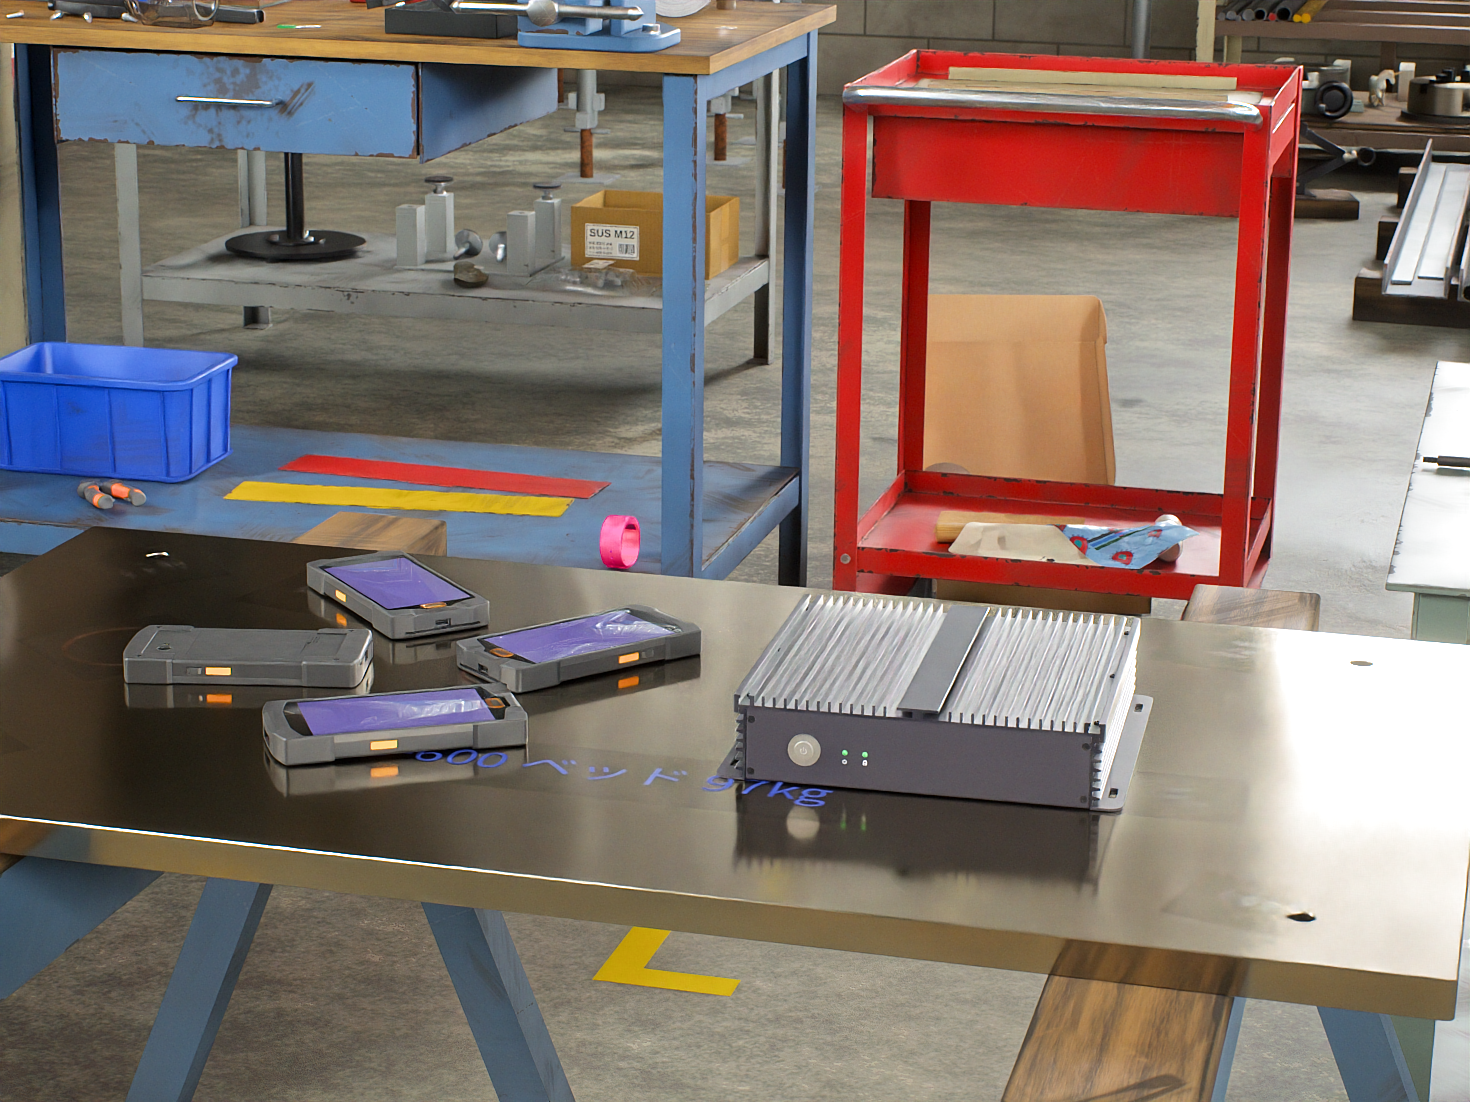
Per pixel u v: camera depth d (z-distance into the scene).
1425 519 2.484
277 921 3.244
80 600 2.139
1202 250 7.210
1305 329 6.331
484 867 1.667
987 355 4.756
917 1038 2.984
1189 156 3.678
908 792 1.785
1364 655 2.055
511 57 3.623
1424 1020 2.410
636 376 5.820
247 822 1.728
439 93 3.750
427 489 4.169
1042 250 7.183
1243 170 3.632
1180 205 3.696
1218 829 1.737
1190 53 9.514
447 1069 2.904
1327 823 1.749
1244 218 3.647
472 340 6.119
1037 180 3.733
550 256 5.808
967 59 4.094
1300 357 6.064
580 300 5.460
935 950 1.606
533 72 4.087
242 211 6.140
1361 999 1.553
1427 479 2.611
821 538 4.730
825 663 1.866
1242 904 1.630
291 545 2.282
